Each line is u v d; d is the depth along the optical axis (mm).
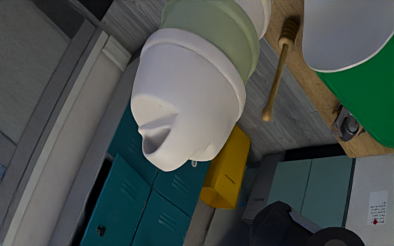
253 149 2407
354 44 218
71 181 1834
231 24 212
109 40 2038
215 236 2391
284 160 2163
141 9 1716
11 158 1617
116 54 2062
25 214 1631
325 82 305
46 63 1814
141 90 199
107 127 1701
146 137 233
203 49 194
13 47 1683
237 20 212
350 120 366
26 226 1625
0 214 1538
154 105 197
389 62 247
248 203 2263
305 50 256
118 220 1427
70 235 1349
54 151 1786
